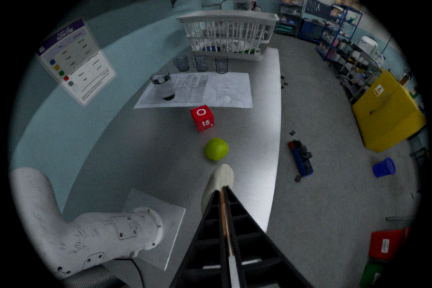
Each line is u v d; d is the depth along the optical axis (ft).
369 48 6.350
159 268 0.756
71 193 1.082
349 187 3.450
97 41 0.929
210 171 1.179
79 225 0.318
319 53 9.350
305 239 2.895
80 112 1.127
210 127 1.405
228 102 1.606
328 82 6.538
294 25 10.354
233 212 0.215
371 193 3.166
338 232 2.798
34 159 0.626
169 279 0.727
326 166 3.928
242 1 4.379
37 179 0.253
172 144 1.342
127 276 0.703
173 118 1.524
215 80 1.873
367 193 3.205
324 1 6.298
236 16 1.385
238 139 1.330
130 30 1.270
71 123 1.044
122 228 0.549
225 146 1.087
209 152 1.085
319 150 4.251
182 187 1.118
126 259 0.720
